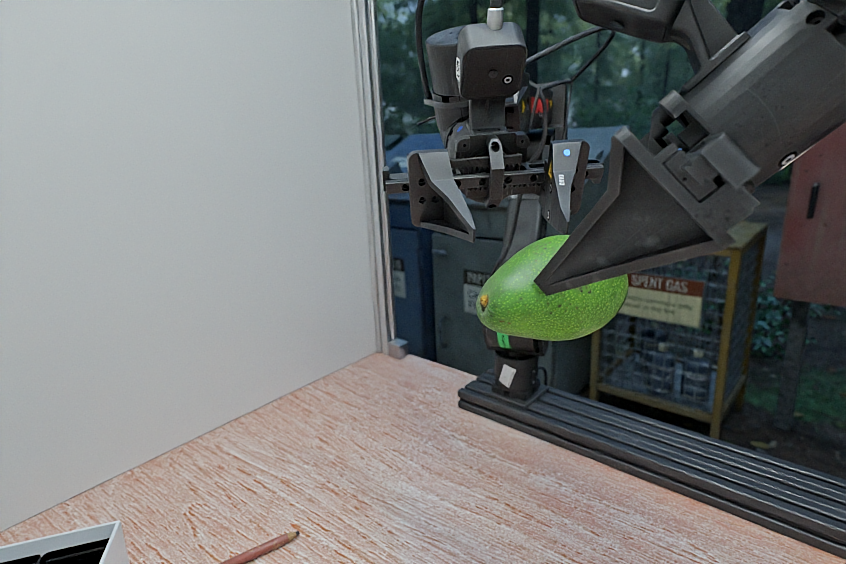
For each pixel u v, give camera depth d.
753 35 0.232
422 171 0.392
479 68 0.387
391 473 0.655
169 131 0.664
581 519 0.568
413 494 0.616
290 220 0.816
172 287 0.695
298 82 0.791
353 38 0.853
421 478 0.643
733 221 0.197
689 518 0.565
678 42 0.252
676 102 0.233
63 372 0.617
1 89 0.540
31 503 0.615
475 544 0.541
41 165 0.572
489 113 0.421
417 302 2.576
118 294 0.647
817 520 0.517
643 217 0.233
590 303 0.270
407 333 2.675
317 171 0.841
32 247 0.577
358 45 0.852
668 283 1.929
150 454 0.708
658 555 0.520
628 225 0.237
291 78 0.781
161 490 0.648
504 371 0.738
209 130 0.701
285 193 0.802
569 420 0.696
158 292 0.683
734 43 0.234
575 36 0.520
